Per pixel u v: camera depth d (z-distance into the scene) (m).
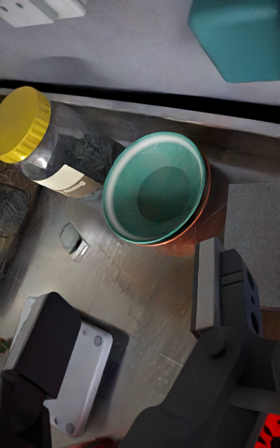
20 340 0.128
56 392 0.128
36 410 0.120
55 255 0.434
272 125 0.272
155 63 0.303
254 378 0.076
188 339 0.316
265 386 0.073
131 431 0.070
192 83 0.312
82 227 0.422
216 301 0.096
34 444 0.112
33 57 0.405
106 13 0.255
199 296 0.098
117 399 0.337
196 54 0.262
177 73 0.305
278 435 0.152
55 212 0.455
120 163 0.369
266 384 0.074
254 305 0.101
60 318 0.144
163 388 0.315
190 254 0.337
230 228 0.290
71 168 0.357
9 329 0.444
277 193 0.276
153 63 0.305
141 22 0.249
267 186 0.282
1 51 0.426
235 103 0.314
